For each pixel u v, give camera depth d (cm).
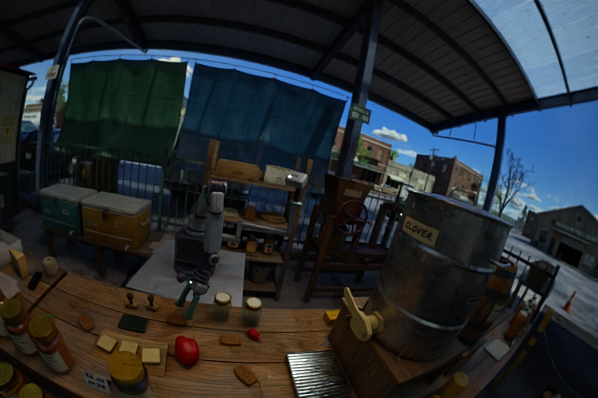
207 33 415.3
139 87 240.1
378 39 343.7
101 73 211.5
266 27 388.8
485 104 410.4
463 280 35.6
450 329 37.4
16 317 14.9
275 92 277.8
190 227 96.0
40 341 16.2
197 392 33.2
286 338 69.3
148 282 82.9
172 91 254.7
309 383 49.5
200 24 360.3
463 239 35.6
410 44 337.5
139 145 268.9
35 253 131.8
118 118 248.2
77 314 45.0
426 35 290.2
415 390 46.8
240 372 50.0
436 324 38.6
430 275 40.4
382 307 51.0
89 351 35.8
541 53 125.7
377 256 235.4
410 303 43.4
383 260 243.7
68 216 139.8
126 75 225.0
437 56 336.3
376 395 40.3
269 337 68.2
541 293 136.7
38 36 195.9
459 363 56.7
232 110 282.9
